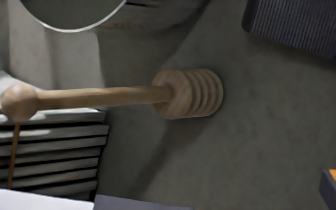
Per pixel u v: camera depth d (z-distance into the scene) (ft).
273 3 0.952
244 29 0.971
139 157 1.141
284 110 0.993
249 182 1.028
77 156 1.137
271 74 1.003
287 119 0.991
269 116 1.006
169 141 1.106
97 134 1.146
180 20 1.062
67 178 1.131
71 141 1.105
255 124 1.020
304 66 0.973
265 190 1.014
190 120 1.083
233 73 1.038
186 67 1.084
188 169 1.088
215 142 1.059
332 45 0.920
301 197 0.982
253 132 1.022
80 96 0.852
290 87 0.986
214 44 1.054
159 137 1.117
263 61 1.009
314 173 0.969
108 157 1.178
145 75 1.129
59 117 1.082
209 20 1.058
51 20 1.001
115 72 1.163
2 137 0.992
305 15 0.935
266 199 1.013
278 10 0.950
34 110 0.785
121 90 0.910
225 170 1.050
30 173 1.061
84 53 1.201
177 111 0.991
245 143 1.030
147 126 1.130
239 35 1.030
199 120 1.074
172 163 1.104
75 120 1.111
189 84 0.983
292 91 0.985
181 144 1.094
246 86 1.026
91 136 1.151
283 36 0.948
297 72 0.980
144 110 1.132
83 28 0.965
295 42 0.941
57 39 1.235
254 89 1.019
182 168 1.094
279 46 0.994
